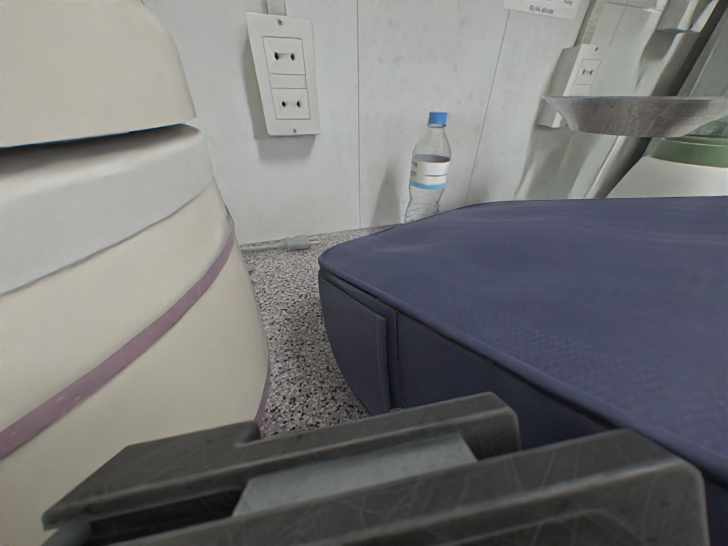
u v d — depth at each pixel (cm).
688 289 7.2
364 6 34.6
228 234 13.9
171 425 9.6
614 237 11.1
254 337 16.1
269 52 31.4
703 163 39.8
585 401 5.3
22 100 5.2
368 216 52.0
